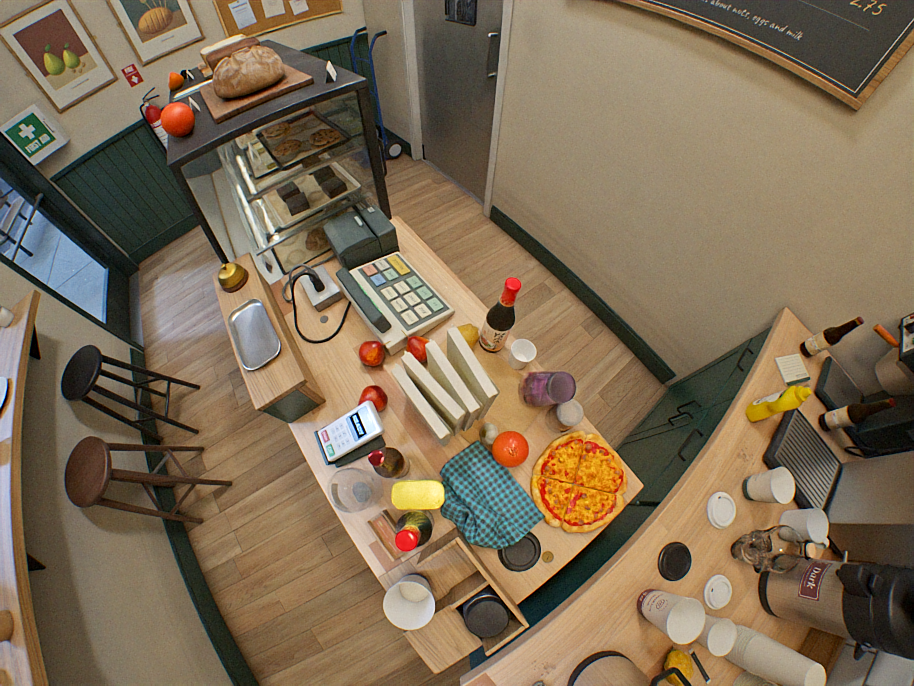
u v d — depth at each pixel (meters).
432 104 2.137
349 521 0.598
